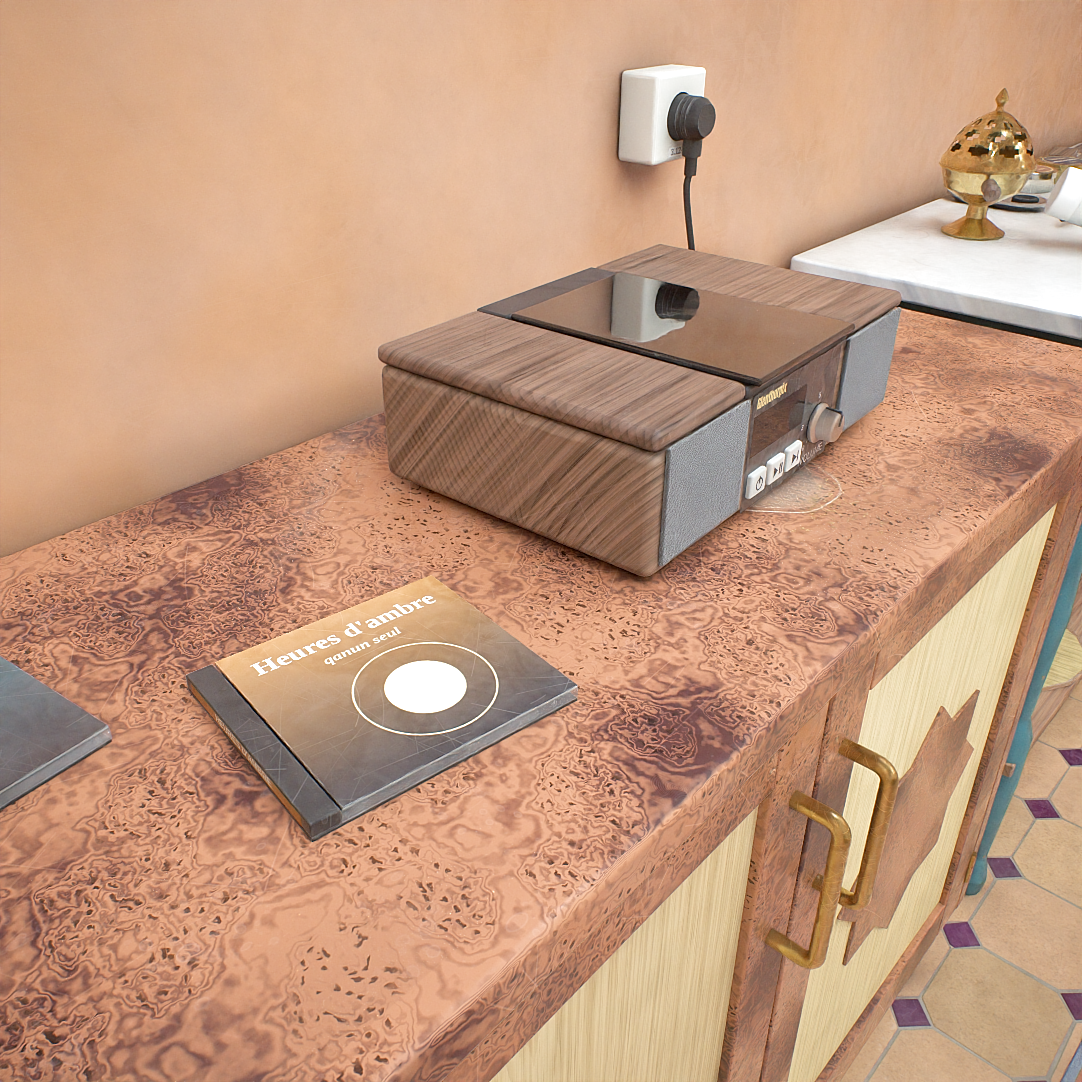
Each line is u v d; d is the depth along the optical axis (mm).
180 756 458
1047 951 1318
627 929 475
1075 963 1304
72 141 562
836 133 1184
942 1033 1220
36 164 552
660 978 555
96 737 466
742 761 469
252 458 724
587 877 401
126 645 529
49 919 383
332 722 463
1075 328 1003
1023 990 1269
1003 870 1429
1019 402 810
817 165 1177
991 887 1406
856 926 859
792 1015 777
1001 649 929
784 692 499
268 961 368
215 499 665
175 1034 344
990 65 1441
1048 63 1601
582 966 451
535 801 435
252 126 637
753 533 631
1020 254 1181
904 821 859
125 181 591
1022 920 1358
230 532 629
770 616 554
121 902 390
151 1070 333
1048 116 1683
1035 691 1217
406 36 699
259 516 646
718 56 967
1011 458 723
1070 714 1715
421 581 564
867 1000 1029
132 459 654
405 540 622
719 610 559
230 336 677
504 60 771
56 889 395
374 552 609
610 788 442
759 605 564
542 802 435
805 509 658
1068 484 859
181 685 501
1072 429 766
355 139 697
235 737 456
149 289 624
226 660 502
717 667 516
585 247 918
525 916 385
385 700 477
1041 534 886
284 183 668
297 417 741
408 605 544
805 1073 924
